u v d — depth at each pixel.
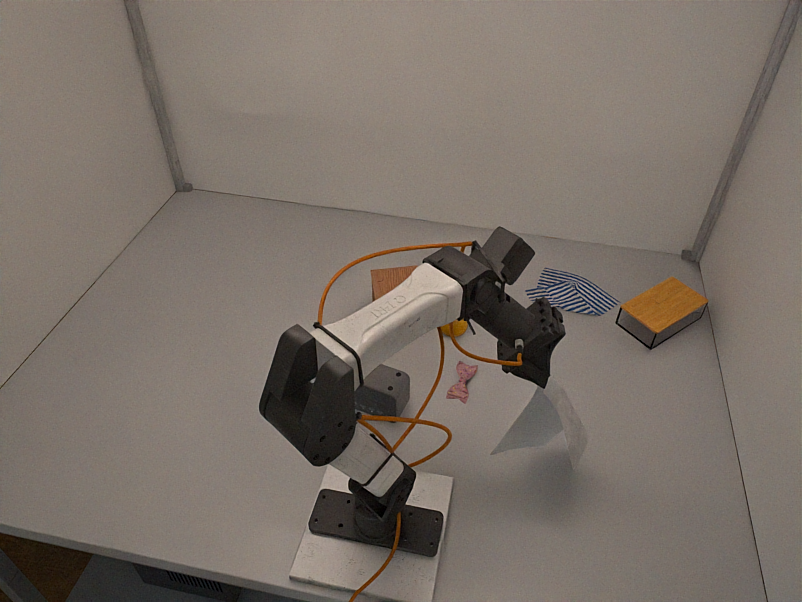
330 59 1.363
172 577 1.418
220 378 1.199
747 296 1.159
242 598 1.458
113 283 1.394
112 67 1.347
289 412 0.662
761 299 1.094
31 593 1.280
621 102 1.297
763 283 1.096
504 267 0.805
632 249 1.519
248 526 0.980
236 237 1.525
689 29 1.181
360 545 0.947
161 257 1.464
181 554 0.945
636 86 1.269
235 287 1.391
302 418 0.645
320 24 1.317
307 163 1.552
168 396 1.165
